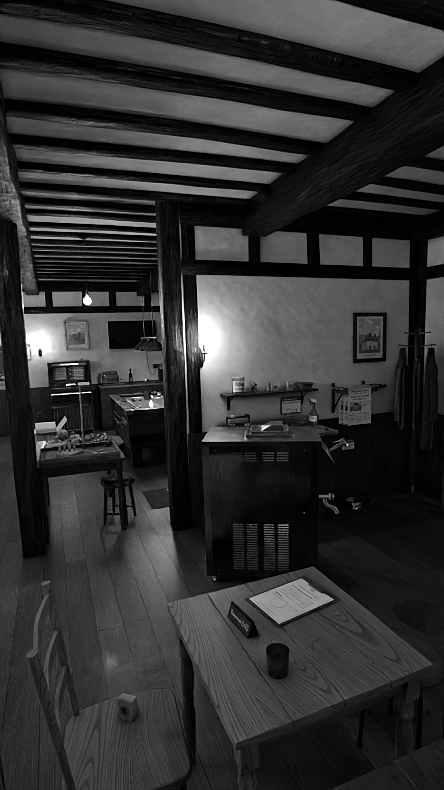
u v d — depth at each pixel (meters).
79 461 4.033
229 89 2.082
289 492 3.054
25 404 3.596
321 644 1.521
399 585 3.167
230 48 1.764
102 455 4.098
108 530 4.250
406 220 4.615
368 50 1.851
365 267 4.593
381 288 4.713
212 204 3.954
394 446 5.034
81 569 3.527
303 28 1.707
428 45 1.817
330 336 4.559
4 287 3.436
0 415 8.601
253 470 3.060
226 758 1.879
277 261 4.251
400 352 4.539
